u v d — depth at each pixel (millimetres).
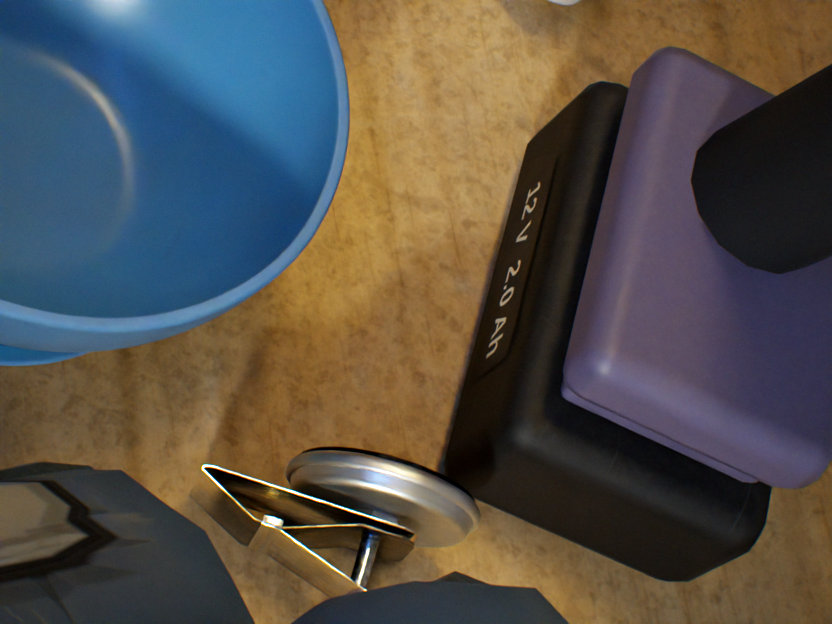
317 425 494
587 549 514
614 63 581
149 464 471
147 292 463
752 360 467
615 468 477
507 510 498
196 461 476
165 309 452
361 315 511
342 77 460
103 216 479
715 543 488
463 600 62
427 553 493
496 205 543
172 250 473
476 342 512
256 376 492
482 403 489
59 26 488
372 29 548
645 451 480
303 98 470
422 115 544
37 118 482
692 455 481
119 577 67
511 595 63
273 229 459
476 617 61
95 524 69
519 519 508
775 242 463
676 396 456
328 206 445
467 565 497
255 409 488
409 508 454
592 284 466
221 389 486
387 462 448
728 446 463
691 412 458
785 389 468
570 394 471
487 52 562
